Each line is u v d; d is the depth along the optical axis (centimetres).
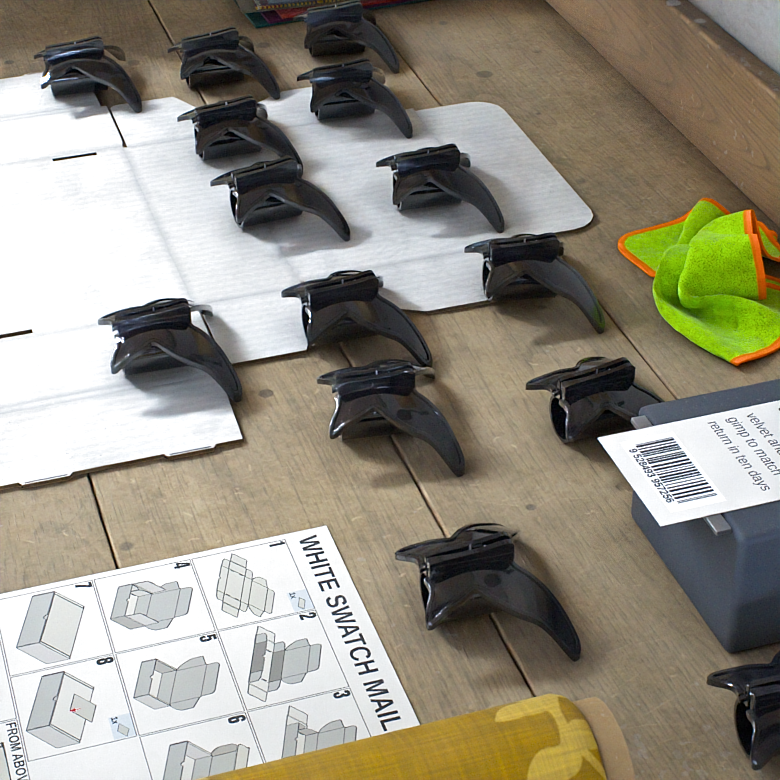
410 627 92.5
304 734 86.2
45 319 116.8
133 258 123.1
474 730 76.6
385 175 132.7
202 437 105.8
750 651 90.8
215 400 109.0
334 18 148.9
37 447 105.2
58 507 101.1
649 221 127.3
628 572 95.9
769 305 116.9
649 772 84.1
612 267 122.1
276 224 126.8
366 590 94.9
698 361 112.5
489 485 102.3
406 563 96.7
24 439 105.9
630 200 129.8
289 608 93.7
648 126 139.6
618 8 145.1
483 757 75.4
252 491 102.1
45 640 91.9
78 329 115.8
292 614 93.3
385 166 133.8
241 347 113.8
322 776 74.4
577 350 113.7
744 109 127.6
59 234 125.9
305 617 93.1
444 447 102.7
